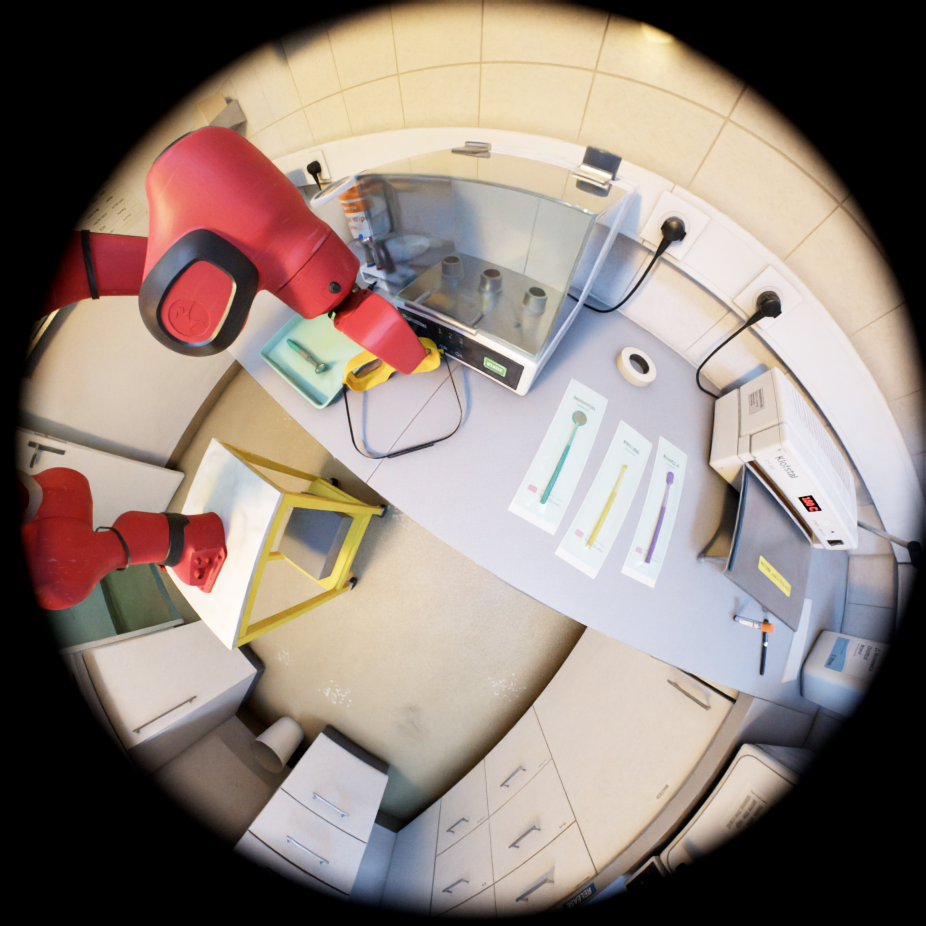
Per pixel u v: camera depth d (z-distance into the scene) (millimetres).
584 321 404
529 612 1036
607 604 263
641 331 409
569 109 138
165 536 240
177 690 339
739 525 217
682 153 118
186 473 1166
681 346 383
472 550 284
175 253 58
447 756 752
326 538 819
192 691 390
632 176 171
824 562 248
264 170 64
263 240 96
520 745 625
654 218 201
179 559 266
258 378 356
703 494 308
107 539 125
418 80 140
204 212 56
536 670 938
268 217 86
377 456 316
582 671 731
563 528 294
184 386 1038
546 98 134
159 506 993
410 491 304
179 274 66
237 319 122
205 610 324
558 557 283
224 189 54
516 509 300
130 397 672
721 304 256
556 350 377
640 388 363
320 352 368
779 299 147
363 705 838
